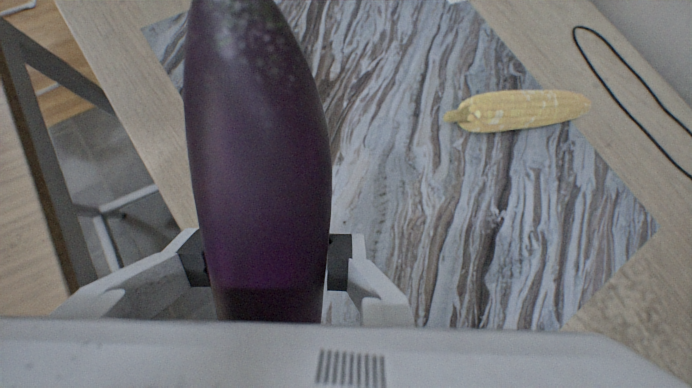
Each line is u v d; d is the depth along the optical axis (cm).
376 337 5.3
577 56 36.2
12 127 30.5
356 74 31.3
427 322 25.5
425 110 31.2
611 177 31.9
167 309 101.2
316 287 8.7
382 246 26.7
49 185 31.4
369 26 33.2
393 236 27.1
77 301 6.5
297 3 32.7
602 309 27.9
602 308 28.0
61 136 111.9
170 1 30.8
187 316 101.4
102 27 29.1
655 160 33.5
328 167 7.9
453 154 30.2
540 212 29.7
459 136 30.9
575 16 38.0
